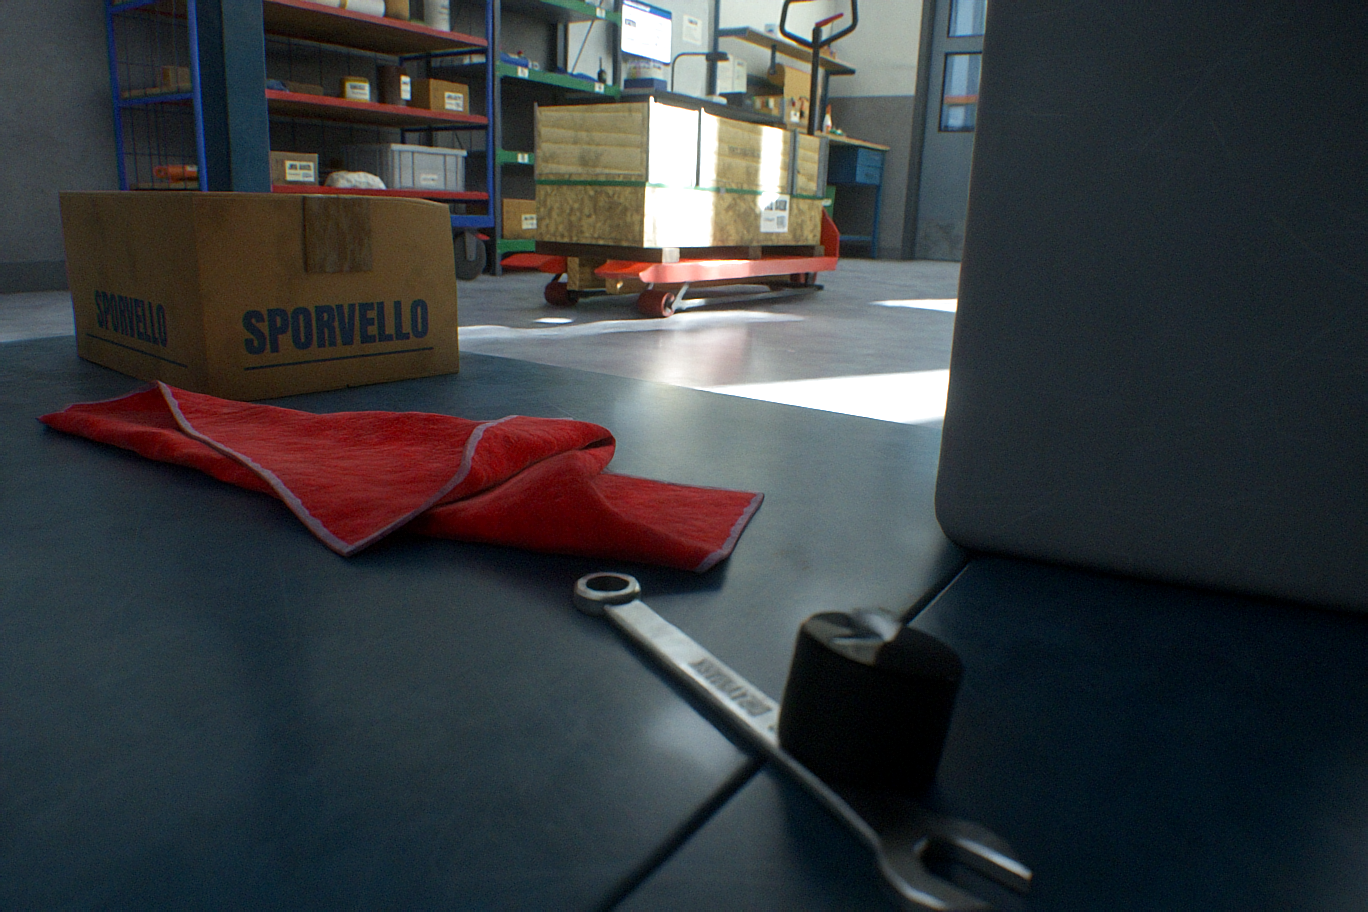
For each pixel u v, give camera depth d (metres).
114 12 2.858
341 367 0.614
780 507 0.405
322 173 3.464
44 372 0.638
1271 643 0.286
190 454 0.412
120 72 3.001
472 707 0.234
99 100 2.964
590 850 0.183
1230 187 0.288
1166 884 0.177
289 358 0.584
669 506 0.390
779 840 0.188
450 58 4.170
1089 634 0.289
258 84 0.922
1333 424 0.291
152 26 3.058
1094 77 0.296
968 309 0.332
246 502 0.381
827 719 0.200
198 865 0.172
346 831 0.184
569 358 1.939
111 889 0.164
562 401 0.605
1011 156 0.313
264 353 0.571
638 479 0.425
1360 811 0.200
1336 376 0.288
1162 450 0.315
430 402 0.586
